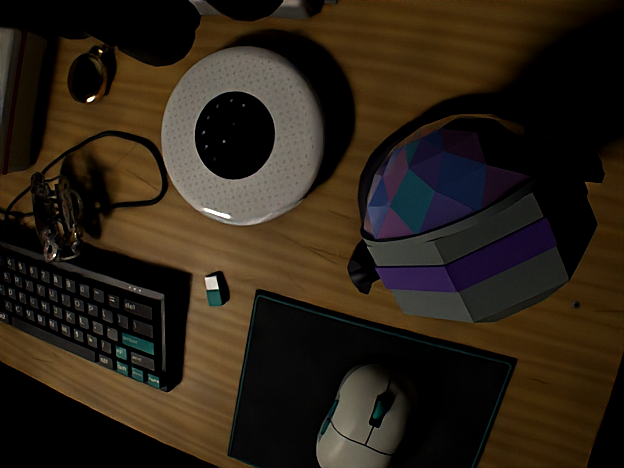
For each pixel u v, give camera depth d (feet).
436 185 0.453
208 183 0.957
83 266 1.129
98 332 1.123
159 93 1.081
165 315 1.061
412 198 0.475
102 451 4.578
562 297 0.830
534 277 0.421
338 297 0.983
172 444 1.188
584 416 0.833
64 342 1.186
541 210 0.405
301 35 0.954
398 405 0.866
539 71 0.807
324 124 0.881
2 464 5.240
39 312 1.208
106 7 0.259
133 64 1.100
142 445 4.357
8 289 1.232
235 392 1.096
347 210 0.959
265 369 1.050
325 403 1.008
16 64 1.075
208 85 0.936
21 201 1.288
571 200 0.439
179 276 1.112
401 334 0.936
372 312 0.962
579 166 0.507
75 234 1.161
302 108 0.877
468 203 0.426
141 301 1.055
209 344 1.105
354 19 0.914
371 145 0.929
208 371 1.116
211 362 1.109
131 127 1.118
